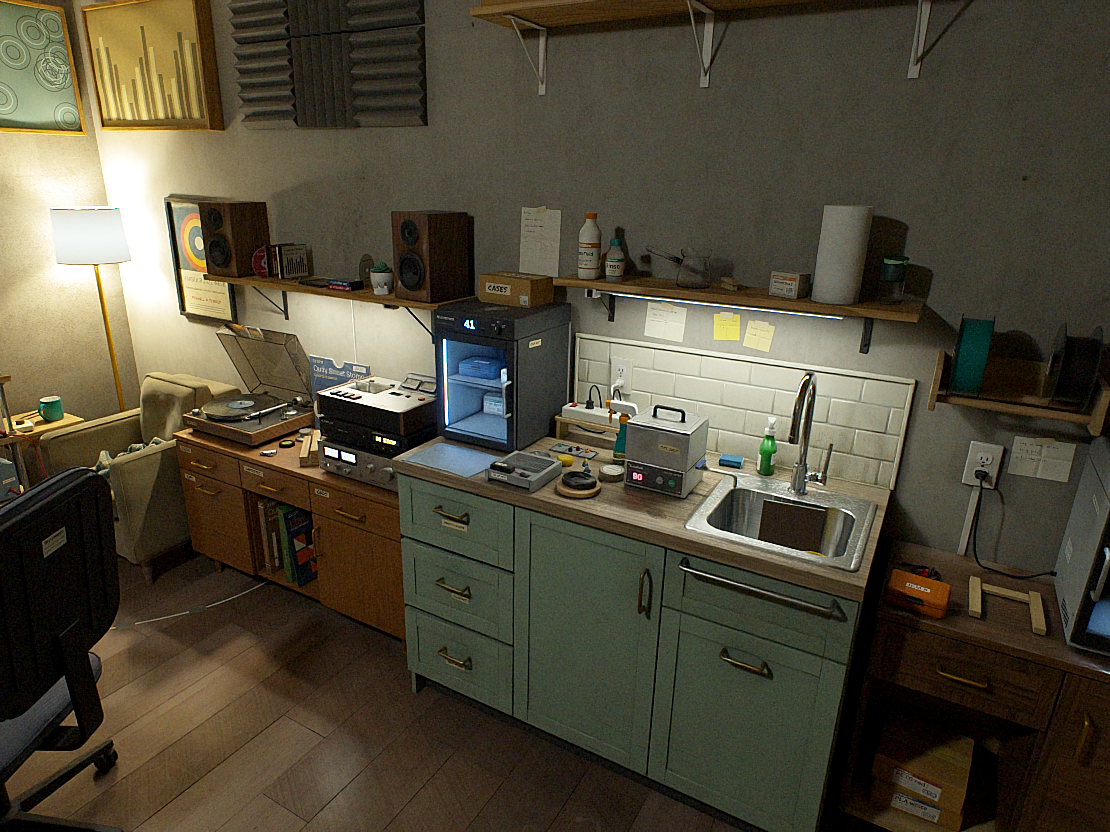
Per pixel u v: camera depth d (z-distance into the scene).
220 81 2.823
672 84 1.947
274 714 2.294
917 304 1.737
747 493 1.931
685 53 1.908
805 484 1.887
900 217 1.758
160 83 2.911
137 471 2.794
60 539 1.529
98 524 1.659
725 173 1.940
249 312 3.122
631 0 1.746
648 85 1.980
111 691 2.381
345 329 2.849
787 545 1.852
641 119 2.016
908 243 1.764
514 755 2.150
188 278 3.265
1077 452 1.705
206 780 2.042
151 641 2.637
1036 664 1.505
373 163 2.546
